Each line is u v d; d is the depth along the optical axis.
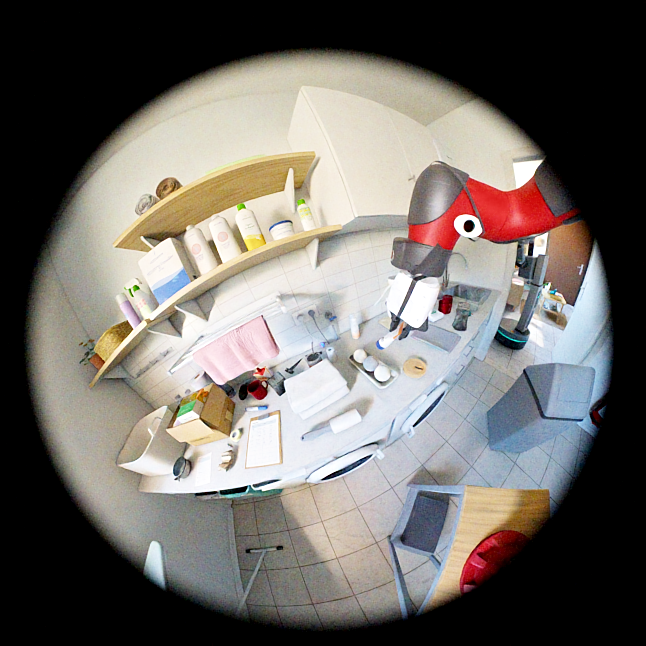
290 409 0.547
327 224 0.532
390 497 0.557
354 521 0.485
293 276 0.668
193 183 0.182
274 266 0.612
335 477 0.632
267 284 0.640
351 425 0.392
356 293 0.839
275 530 0.483
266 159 0.222
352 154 0.234
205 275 0.341
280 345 0.812
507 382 0.685
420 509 0.331
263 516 0.584
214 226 0.346
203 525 0.323
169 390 0.633
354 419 0.391
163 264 0.282
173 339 0.547
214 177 0.202
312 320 0.816
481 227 0.080
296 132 0.224
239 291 0.603
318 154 0.266
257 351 0.412
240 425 0.530
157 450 0.288
